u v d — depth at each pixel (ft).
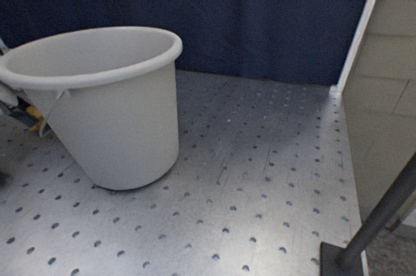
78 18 3.590
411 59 2.658
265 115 2.331
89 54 1.670
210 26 2.884
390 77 2.831
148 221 1.404
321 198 1.506
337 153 1.849
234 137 2.052
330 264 1.143
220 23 2.828
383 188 3.854
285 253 1.230
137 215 1.439
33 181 1.691
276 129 2.133
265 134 2.076
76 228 1.379
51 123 1.218
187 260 1.214
